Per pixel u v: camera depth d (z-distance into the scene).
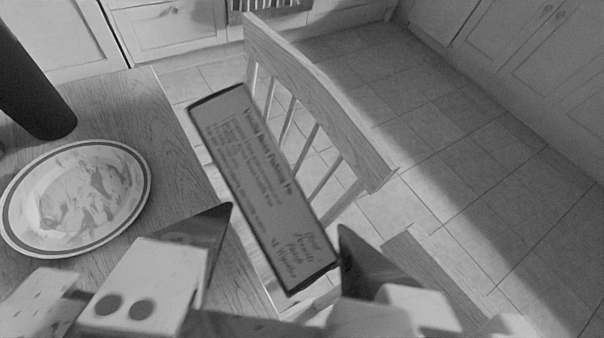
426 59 2.099
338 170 1.411
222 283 0.371
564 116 1.598
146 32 1.332
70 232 0.374
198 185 0.446
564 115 1.596
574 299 1.207
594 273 1.292
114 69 1.361
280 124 1.527
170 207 0.419
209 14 1.431
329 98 0.429
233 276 0.378
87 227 0.381
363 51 2.038
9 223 0.359
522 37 1.619
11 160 0.424
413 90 1.865
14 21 1.024
